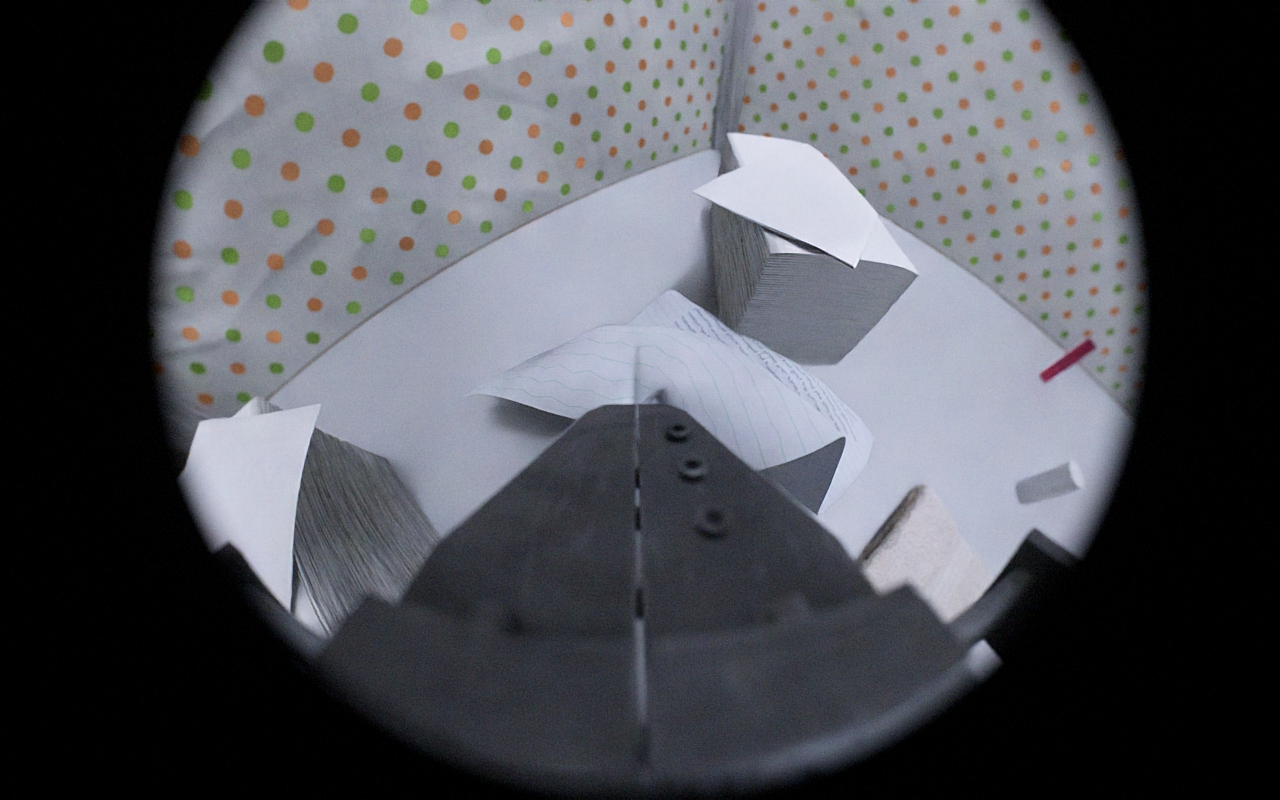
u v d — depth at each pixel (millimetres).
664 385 92
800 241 153
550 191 378
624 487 52
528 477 53
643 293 296
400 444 180
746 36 405
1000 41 147
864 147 403
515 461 184
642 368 104
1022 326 278
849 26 290
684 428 70
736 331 212
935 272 350
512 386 126
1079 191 152
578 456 62
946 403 208
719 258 308
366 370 219
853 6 264
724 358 97
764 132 525
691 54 394
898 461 179
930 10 192
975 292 326
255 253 130
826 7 292
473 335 255
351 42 115
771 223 164
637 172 484
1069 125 129
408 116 193
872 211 190
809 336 208
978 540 119
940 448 180
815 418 84
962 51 196
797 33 354
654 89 394
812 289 170
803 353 228
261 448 58
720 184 196
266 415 68
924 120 301
